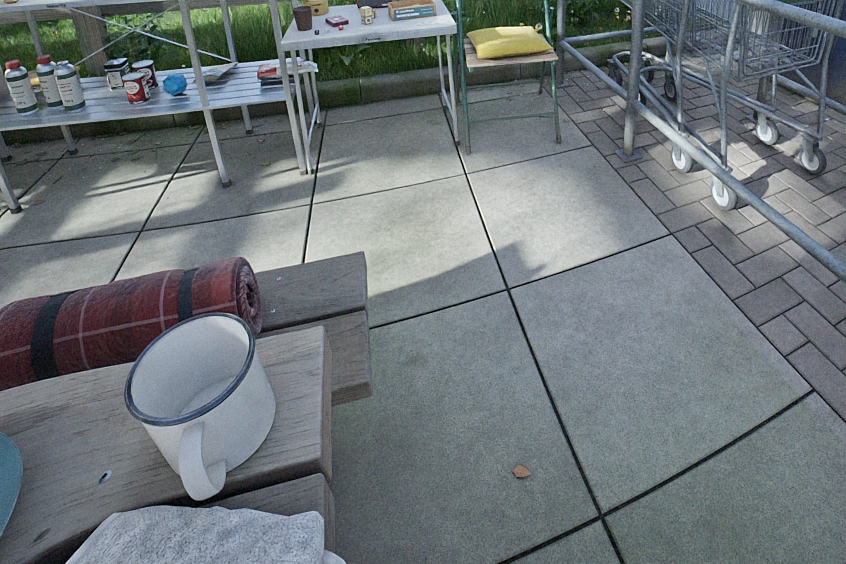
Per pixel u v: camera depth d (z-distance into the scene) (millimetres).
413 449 811
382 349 1032
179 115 1966
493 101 2390
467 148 1897
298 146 1668
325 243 1366
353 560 614
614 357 1042
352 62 2624
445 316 1141
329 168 1756
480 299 1201
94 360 475
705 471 783
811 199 1627
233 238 1342
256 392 275
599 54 2874
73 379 291
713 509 715
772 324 1121
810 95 1911
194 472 209
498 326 1120
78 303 498
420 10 1846
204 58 2520
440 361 1014
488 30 2007
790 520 687
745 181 1745
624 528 689
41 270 1086
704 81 2277
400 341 1058
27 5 1177
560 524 694
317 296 714
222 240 1327
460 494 736
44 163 1569
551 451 825
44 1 1226
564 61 2776
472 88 2537
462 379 972
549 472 785
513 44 1872
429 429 854
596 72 2120
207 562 199
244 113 1930
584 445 839
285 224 1430
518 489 751
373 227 1454
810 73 2442
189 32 1421
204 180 1610
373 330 1082
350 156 1847
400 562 620
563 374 996
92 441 254
